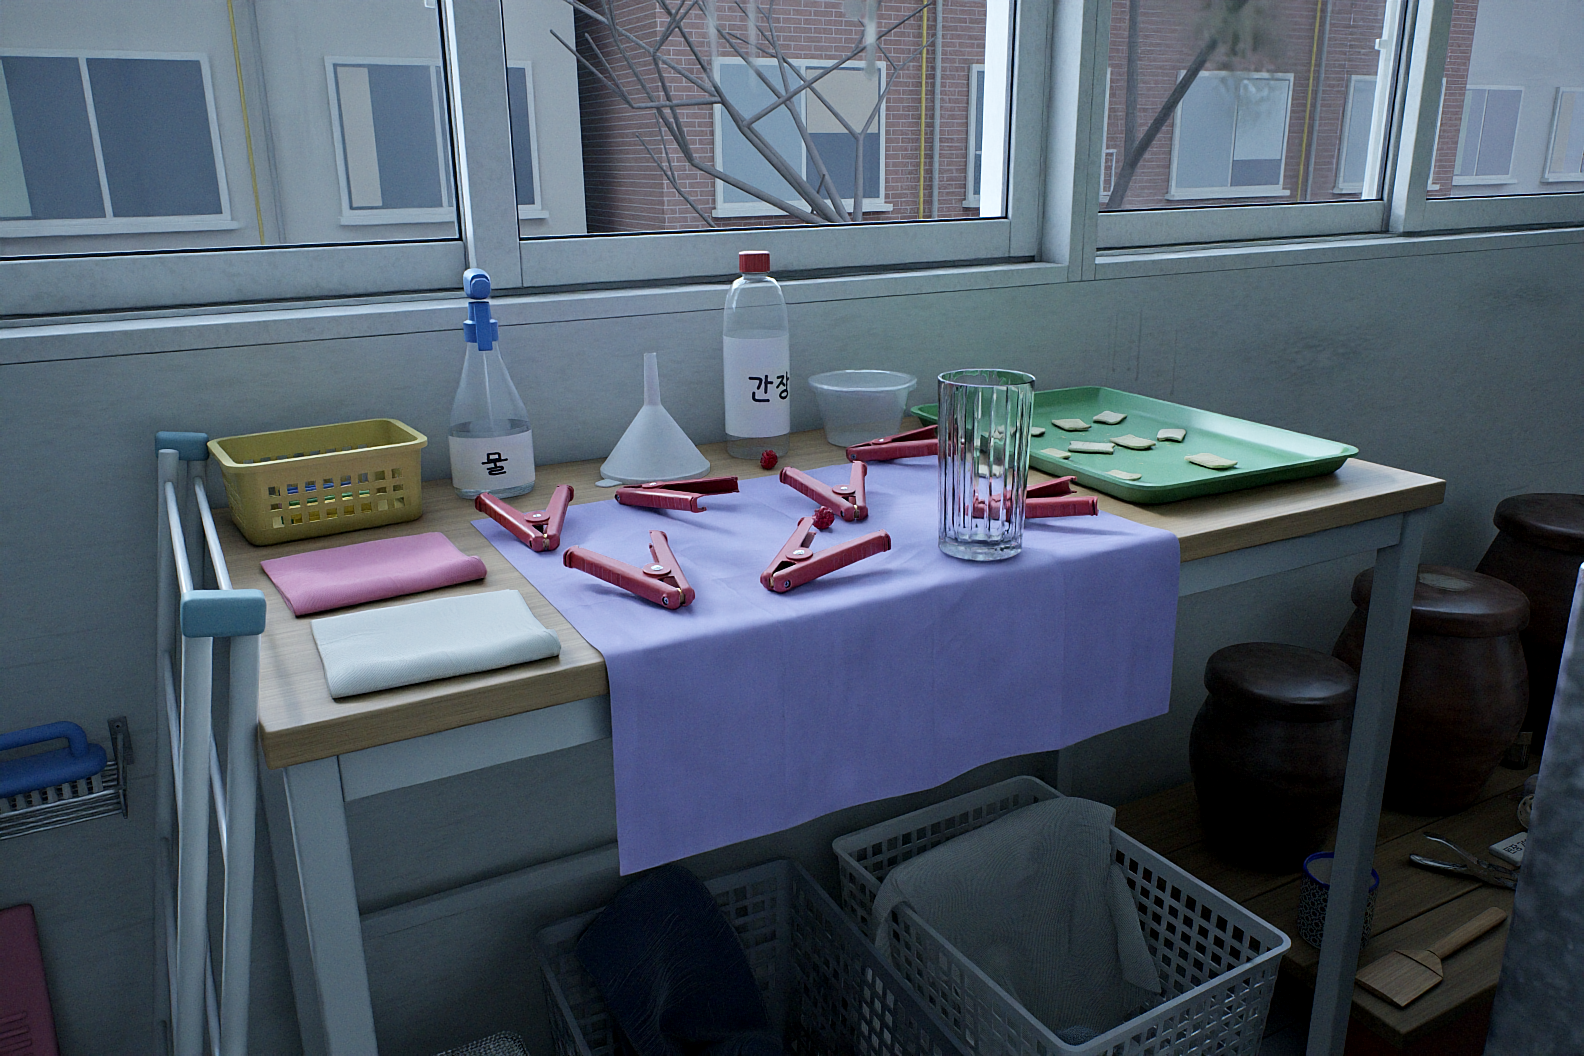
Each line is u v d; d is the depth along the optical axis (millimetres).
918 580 920
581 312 1289
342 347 1180
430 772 766
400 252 1278
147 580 1150
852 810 1655
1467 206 2056
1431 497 1186
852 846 1555
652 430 1223
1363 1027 1460
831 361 1454
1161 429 1391
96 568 1126
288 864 1232
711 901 1455
